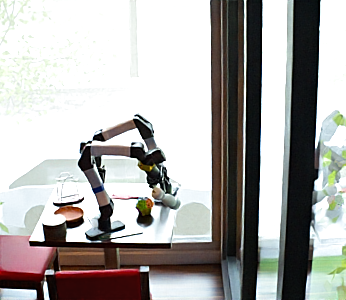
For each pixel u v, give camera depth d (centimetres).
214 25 398.7
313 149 170.7
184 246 451.5
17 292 422.4
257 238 305.2
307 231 179.0
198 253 449.4
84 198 373.3
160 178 327.5
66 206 358.8
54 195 378.2
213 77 410.2
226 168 416.7
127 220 348.1
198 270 444.3
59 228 332.3
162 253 449.7
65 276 275.0
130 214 355.3
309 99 166.0
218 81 411.0
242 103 401.8
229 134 402.4
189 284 429.0
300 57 162.2
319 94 165.5
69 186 388.8
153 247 328.1
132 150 319.7
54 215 340.3
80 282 276.5
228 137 403.1
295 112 167.2
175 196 373.9
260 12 268.8
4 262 361.9
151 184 329.7
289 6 162.9
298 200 175.8
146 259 451.1
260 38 272.7
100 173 363.6
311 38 160.5
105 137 359.7
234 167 409.9
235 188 414.9
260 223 302.5
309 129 168.8
